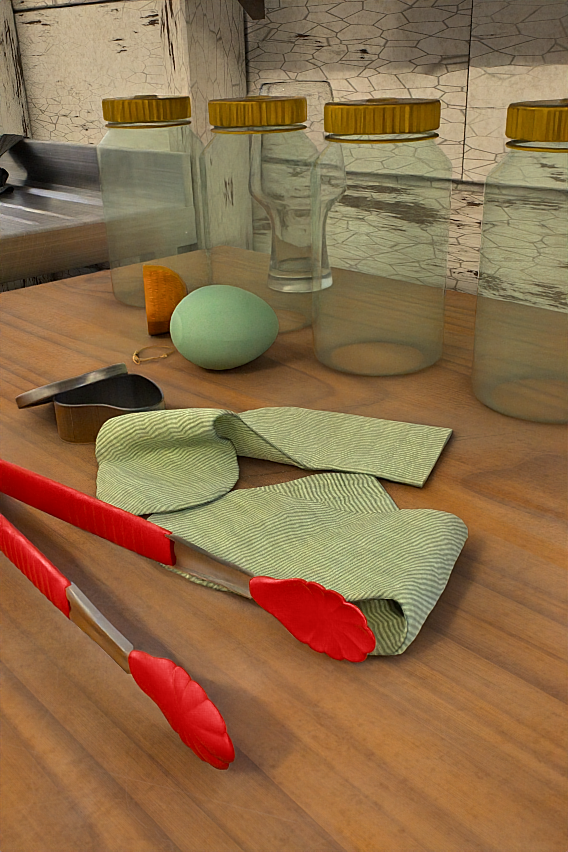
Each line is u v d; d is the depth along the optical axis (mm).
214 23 970
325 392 542
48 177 1224
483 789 247
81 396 502
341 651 299
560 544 367
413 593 302
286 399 533
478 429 481
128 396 519
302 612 306
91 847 234
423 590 307
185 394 546
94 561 366
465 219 863
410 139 509
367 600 306
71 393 496
